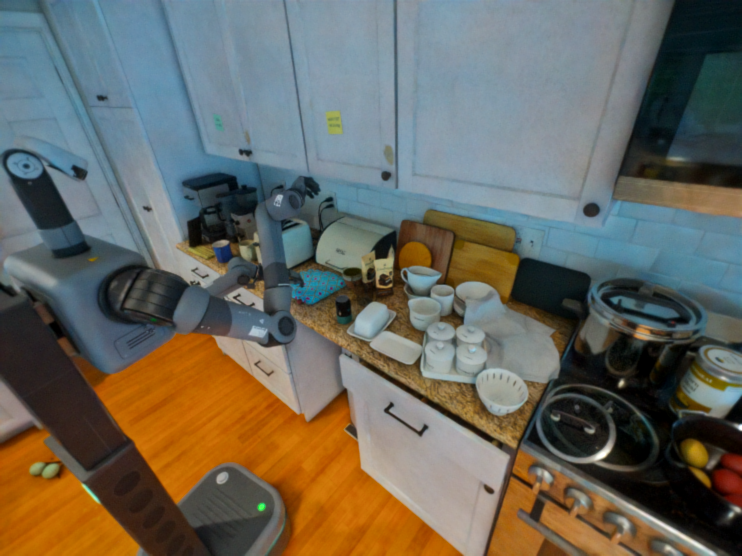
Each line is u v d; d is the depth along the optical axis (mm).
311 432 1879
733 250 890
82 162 655
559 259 1194
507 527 963
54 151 607
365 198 1687
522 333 1092
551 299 1240
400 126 1025
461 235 1371
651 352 830
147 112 1674
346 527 1474
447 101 906
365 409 1310
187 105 1798
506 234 1254
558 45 706
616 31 641
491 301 1182
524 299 1303
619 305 872
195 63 1614
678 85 563
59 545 1464
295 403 1809
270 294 889
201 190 1778
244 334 789
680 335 792
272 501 1347
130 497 847
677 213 932
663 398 887
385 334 1172
